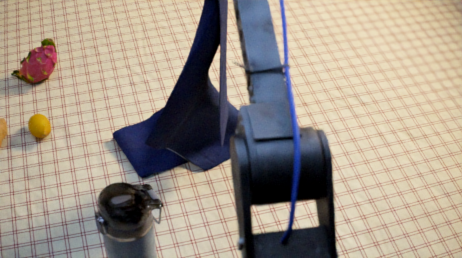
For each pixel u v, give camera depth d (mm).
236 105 1433
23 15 1668
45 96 1439
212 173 1289
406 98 1466
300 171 547
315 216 1218
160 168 1286
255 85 601
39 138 1344
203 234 1182
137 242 935
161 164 1294
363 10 1718
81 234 1172
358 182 1281
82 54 1550
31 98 1433
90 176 1274
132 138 1327
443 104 1455
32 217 1194
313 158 549
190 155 1297
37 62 1418
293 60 1551
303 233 566
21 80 1477
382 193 1261
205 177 1281
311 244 563
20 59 1533
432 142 1366
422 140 1369
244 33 630
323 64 1544
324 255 560
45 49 1418
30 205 1215
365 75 1520
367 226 1202
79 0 1719
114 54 1552
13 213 1199
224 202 1237
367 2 1748
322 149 561
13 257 1126
